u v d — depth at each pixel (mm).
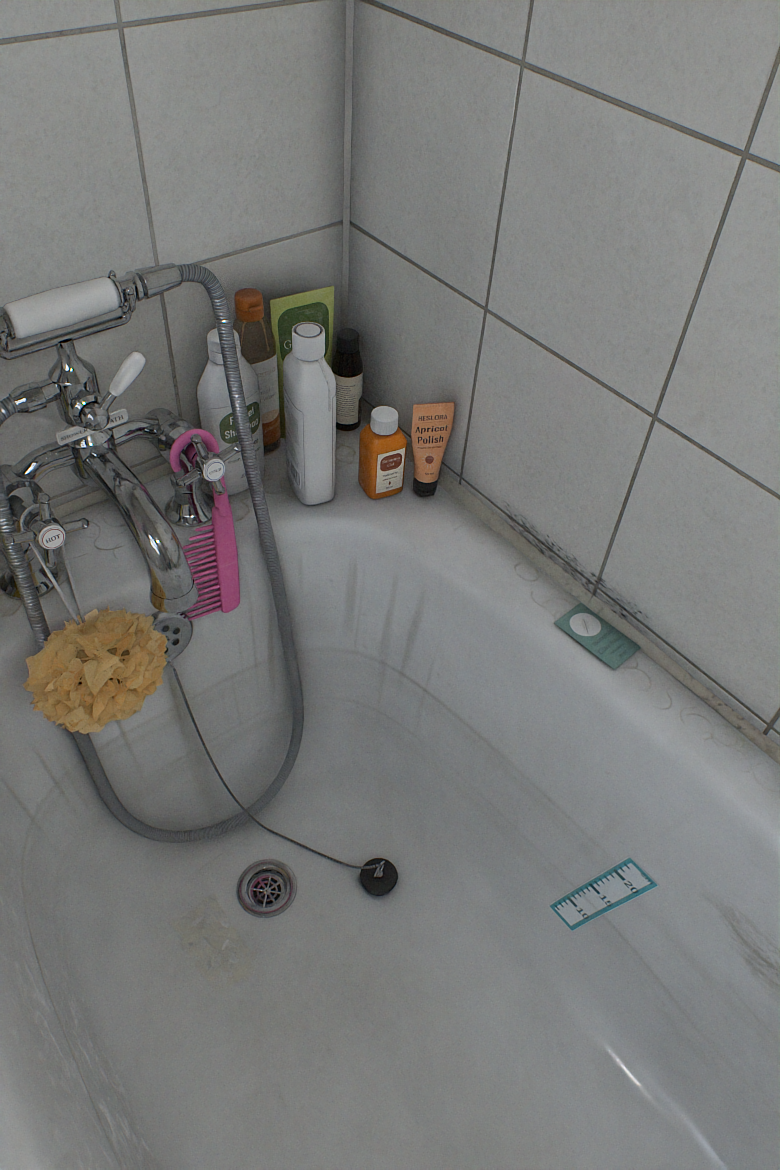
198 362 902
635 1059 915
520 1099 895
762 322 585
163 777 1016
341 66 798
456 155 744
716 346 622
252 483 859
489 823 1015
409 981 970
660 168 596
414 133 773
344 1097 887
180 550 741
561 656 818
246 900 1022
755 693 739
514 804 961
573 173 655
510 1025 943
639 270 646
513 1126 878
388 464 914
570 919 953
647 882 829
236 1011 938
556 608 851
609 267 667
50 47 639
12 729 806
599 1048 930
